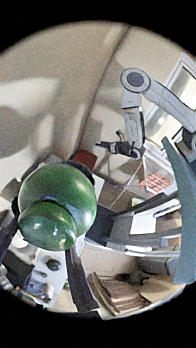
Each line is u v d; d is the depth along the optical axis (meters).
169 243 1.185
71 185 0.107
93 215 0.120
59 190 0.097
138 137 0.303
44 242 0.067
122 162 1.264
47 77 0.185
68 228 0.072
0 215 0.239
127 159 1.198
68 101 0.433
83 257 0.821
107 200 1.469
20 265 0.129
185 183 0.154
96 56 0.259
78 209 0.103
